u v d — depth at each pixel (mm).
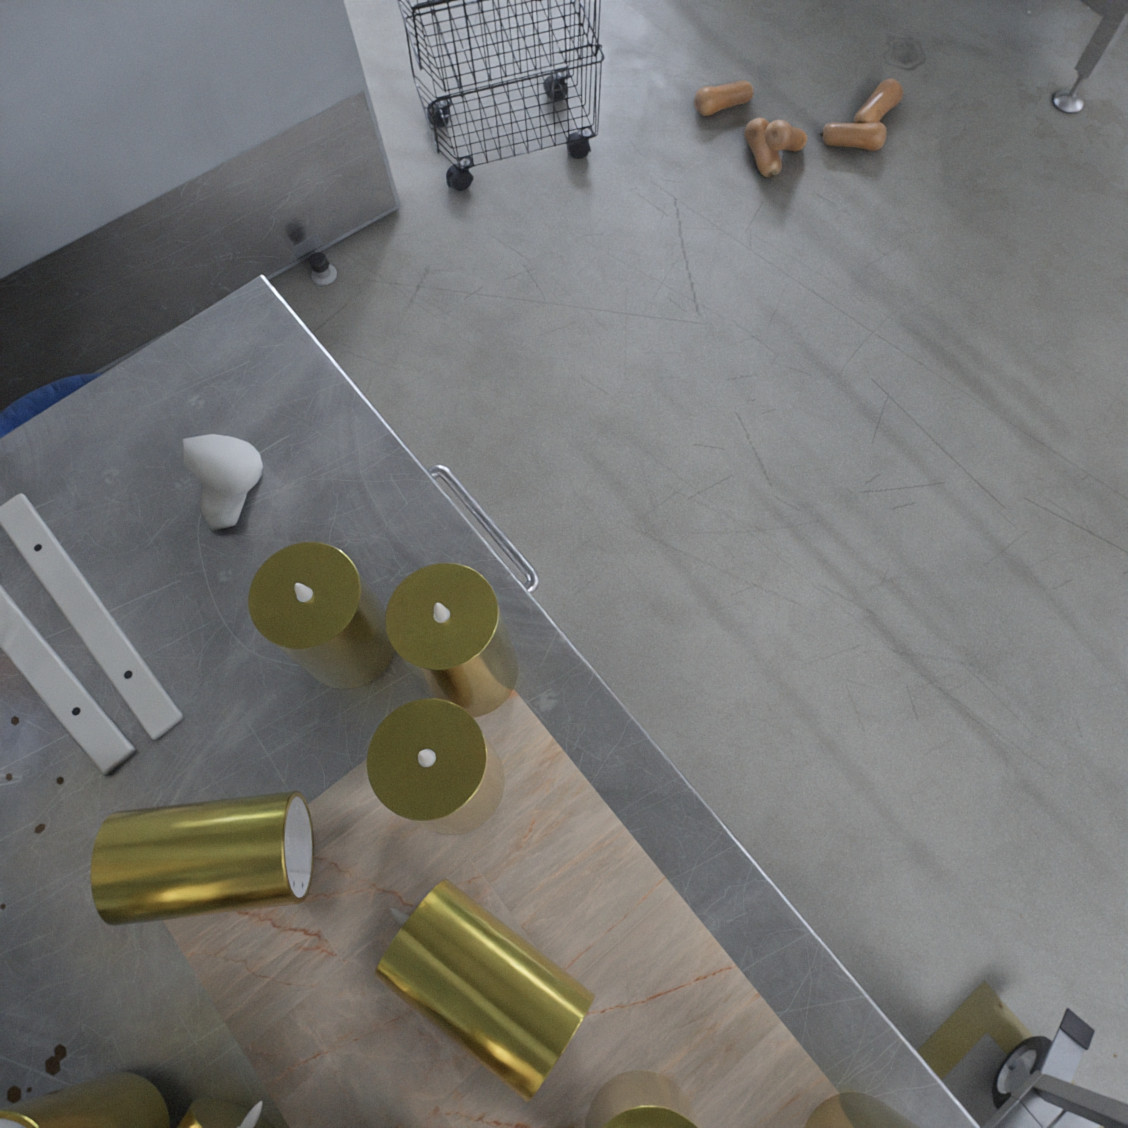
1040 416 1814
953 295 1917
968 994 1446
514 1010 585
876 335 1884
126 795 711
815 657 1643
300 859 659
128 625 760
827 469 1776
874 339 1880
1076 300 1911
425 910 610
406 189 2026
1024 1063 1342
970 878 1508
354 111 1729
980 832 1534
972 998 1443
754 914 677
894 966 1461
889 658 1641
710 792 1560
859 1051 644
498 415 1822
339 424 826
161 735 724
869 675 1631
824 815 1545
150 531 790
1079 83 2045
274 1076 638
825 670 1634
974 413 1818
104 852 622
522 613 762
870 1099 610
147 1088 612
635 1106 524
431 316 1907
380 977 610
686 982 658
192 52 1457
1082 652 1643
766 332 1888
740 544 1721
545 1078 574
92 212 1569
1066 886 1502
